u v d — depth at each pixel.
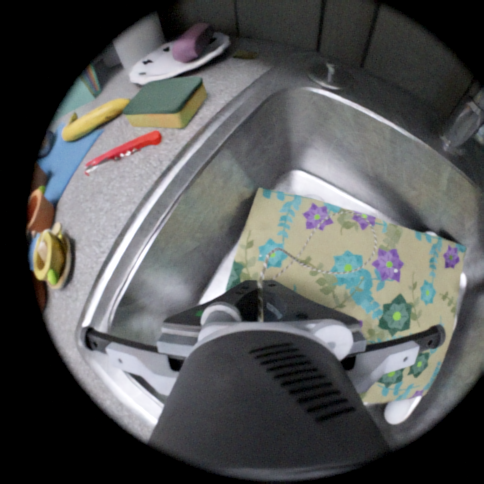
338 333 0.065
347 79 0.242
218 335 0.058
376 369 0.065
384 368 0.071
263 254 0.300
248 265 0.298
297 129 0.309
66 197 0.196
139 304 0.192
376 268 0.293
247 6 0.238
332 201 0.379
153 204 0.187
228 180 0.252
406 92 0.257
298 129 0.309
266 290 0.142
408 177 0.274
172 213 0.189
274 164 0.350
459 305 0.312
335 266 0.296
